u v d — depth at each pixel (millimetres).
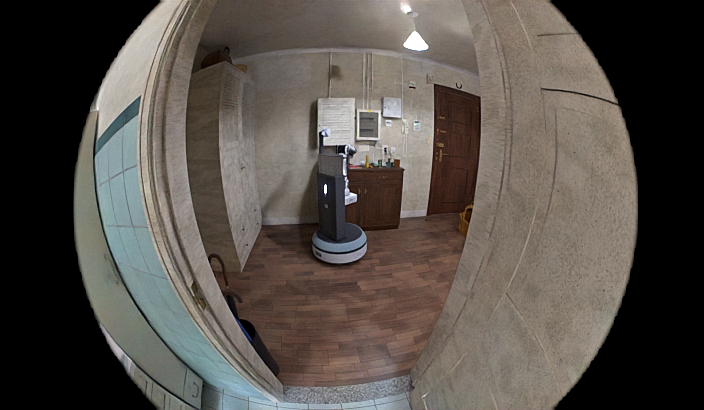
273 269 2112
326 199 2137
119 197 236
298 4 1021
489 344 371
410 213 3428
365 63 2507
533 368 162
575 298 137
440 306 1624
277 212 3079
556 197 234
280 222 3126
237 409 547
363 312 1621
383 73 2598
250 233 2408
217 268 1926
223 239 1823
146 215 278
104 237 222
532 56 185
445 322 727
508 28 203
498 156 451
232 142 1826
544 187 273
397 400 813
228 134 1702
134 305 337
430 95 2804
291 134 2726
